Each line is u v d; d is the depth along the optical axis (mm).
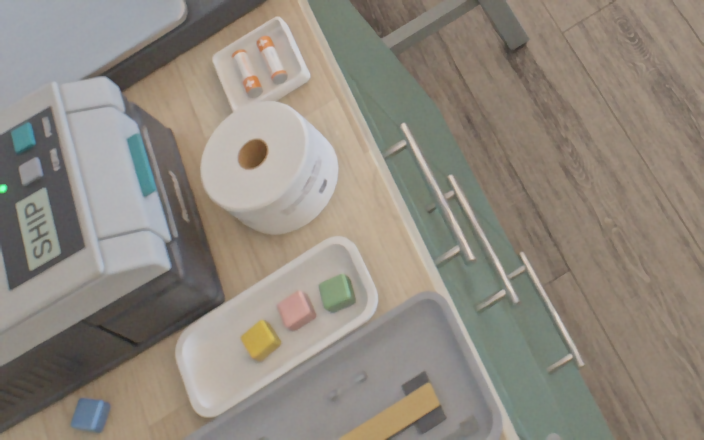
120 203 947
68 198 936
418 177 1369
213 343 1000
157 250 931
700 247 1867
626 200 1939
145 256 921
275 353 981
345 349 953
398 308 956
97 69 1123
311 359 954
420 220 1218
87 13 1160
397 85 1670
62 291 898
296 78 1095
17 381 959
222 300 1007
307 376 953
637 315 1841
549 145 2026
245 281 1023
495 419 891
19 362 940
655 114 2001
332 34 1385
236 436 954
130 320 964
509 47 2113
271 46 1121
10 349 921
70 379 991
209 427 949
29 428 1010
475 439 900
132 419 988
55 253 913
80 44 1142
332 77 1104
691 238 1879
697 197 1909
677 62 2038
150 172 973
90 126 988
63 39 1152
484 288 1351
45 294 900
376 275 993
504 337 1285
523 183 2004
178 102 1138
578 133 2022
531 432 1118
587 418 1522
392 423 917
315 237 1026
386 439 915
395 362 949
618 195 1947
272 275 999
